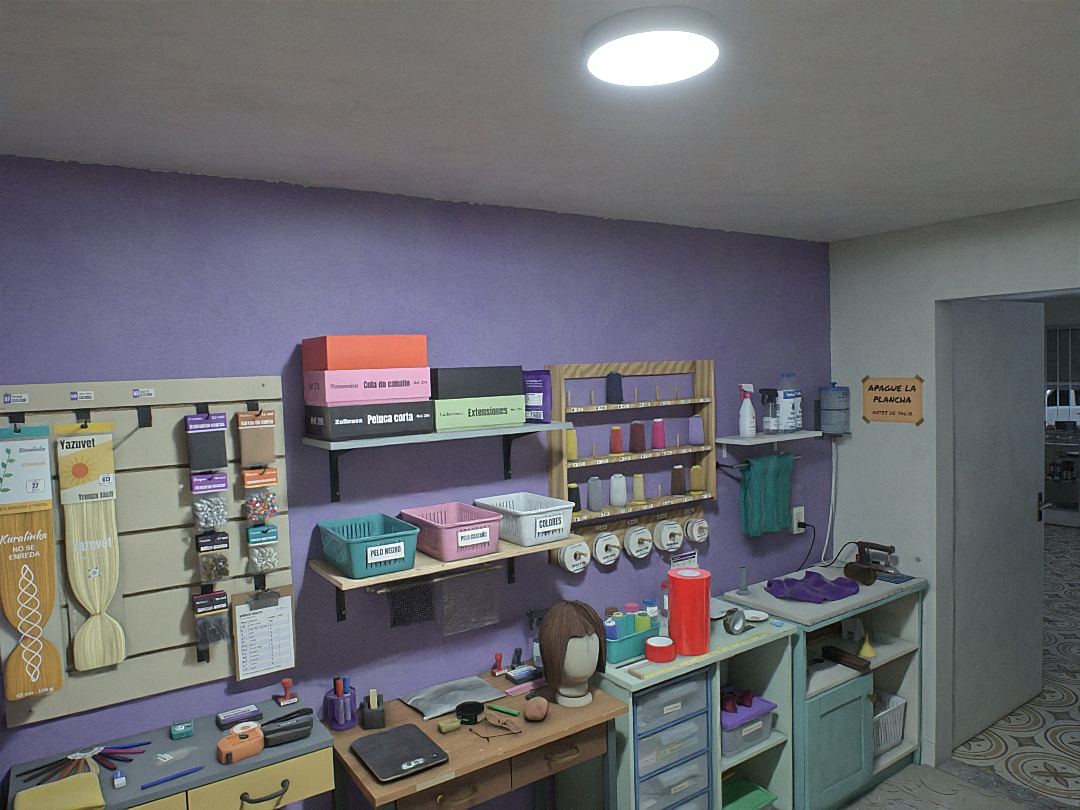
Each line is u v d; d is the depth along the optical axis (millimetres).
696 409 2985
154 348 1896
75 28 1116
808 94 1518
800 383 3381
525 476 2547
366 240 2210
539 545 2223
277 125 1602
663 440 2790
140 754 1779
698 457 2990
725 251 3084
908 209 2753
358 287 2200
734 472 3142
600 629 2194
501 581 2501
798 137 1815
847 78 1435
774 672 2748
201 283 1956
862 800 2967
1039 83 1480
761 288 3216
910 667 3210
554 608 2214
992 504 3445
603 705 2189
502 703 2225
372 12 1110
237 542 2004
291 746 1804
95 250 1817
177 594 1922
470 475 2426
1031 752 3260
